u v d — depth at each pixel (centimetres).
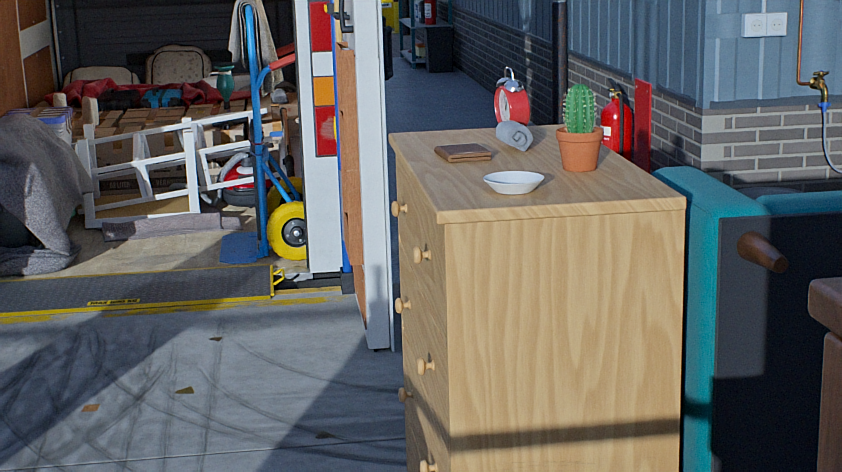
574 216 204.8
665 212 207.3
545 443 215.1
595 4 681.2
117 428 357.7
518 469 215.7
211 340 431.6
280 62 512.6
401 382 386.5
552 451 215.6
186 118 642.0
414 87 1075.5
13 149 518.3
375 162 396.9
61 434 354.7
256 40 517.2
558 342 210.7
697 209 226.6
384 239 403.6
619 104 595.4
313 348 420.1
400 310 265.6
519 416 213.2
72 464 334.9
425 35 1174.7
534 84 855.4
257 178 526.2
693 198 231.1
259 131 520.8
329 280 502.7
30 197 513.1
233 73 902.1
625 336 212.0
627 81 631.3
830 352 62.7
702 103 523.0
